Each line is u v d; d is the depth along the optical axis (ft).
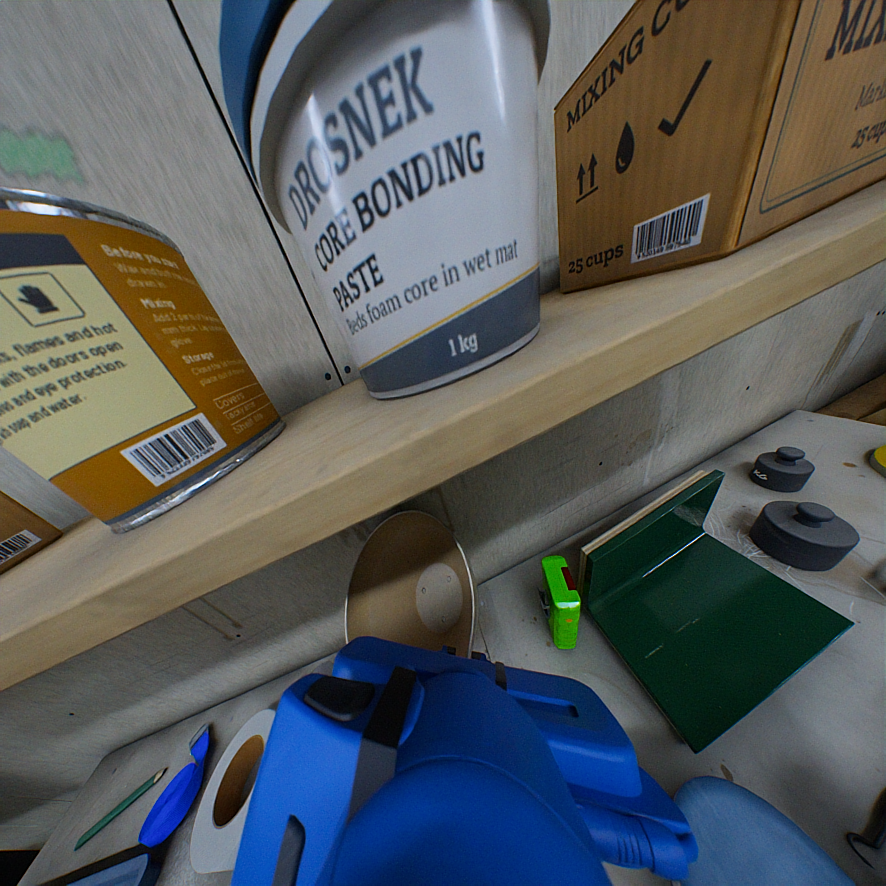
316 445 0.307
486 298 0.247
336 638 1.431
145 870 0.878
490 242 0.225
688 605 0.947
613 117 0.363
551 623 1.070
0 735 1.152
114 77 0.437
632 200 0.383
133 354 0.288
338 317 0.307
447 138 0.179
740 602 0.888
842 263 0.239
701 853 0.490
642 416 1.224
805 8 0.205
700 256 0.330
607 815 0.252
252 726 1.139
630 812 0.264
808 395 1.556
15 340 0.225
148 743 1.388
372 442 0.234
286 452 0.342
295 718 0.243
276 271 0.638
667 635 0.903
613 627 0.994
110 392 0.276
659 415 1.254
